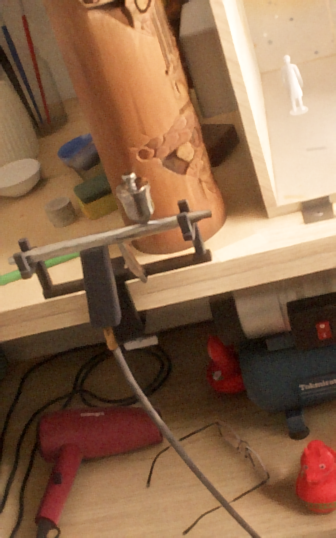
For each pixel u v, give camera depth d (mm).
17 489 1386
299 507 1199
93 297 867
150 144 874
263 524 1193
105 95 851
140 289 919
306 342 1190
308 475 1148
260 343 1270
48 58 1419
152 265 884
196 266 904
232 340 1237
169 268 882
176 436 1384
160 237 927
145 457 1364
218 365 1417
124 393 1508
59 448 1357
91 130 897
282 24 1212
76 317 940
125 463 1366
